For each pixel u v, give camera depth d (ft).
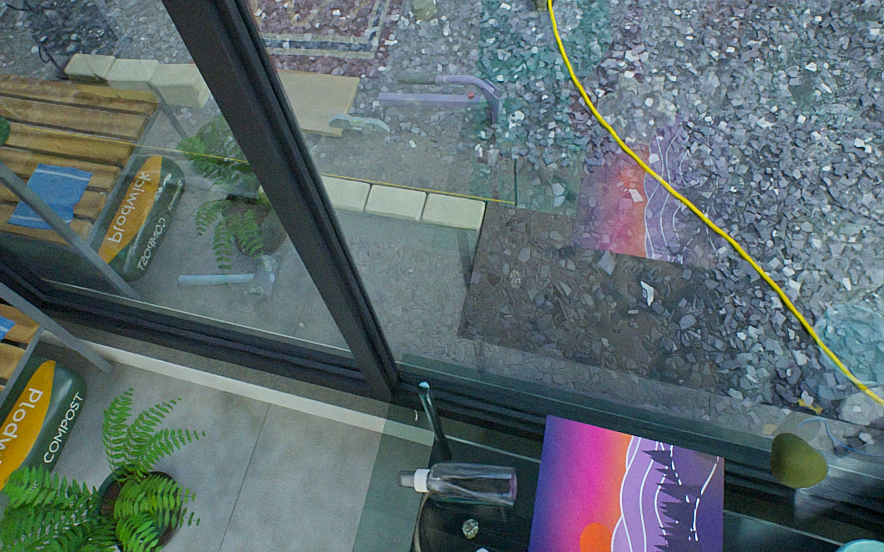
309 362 4.961
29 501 4.361
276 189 2.795
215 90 2.348
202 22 2.074
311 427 5.338
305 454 5.235
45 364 5.647
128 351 5.562
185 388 5.708
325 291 3.541
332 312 3.761
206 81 2.320
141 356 5.512
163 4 2.061
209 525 5.086
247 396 5.555
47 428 5.416
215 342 5.186
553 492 2.885
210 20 2.058
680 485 2.814
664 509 2.778
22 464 5.254
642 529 2.755
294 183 2.767
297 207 2.869
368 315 3.847
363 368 4.429
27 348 4.974
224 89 2.327
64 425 5.570
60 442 5.553
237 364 5.295
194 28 2.108
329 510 4.988
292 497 5.085
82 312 5.607
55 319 5.856
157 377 5.808
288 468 5.203
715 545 2.681
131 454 4.720
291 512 5.029
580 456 2.941
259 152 2.597
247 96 2.325
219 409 5.555
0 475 5.172
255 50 2.259
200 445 5.424
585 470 2.908
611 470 2.890
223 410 5.544
